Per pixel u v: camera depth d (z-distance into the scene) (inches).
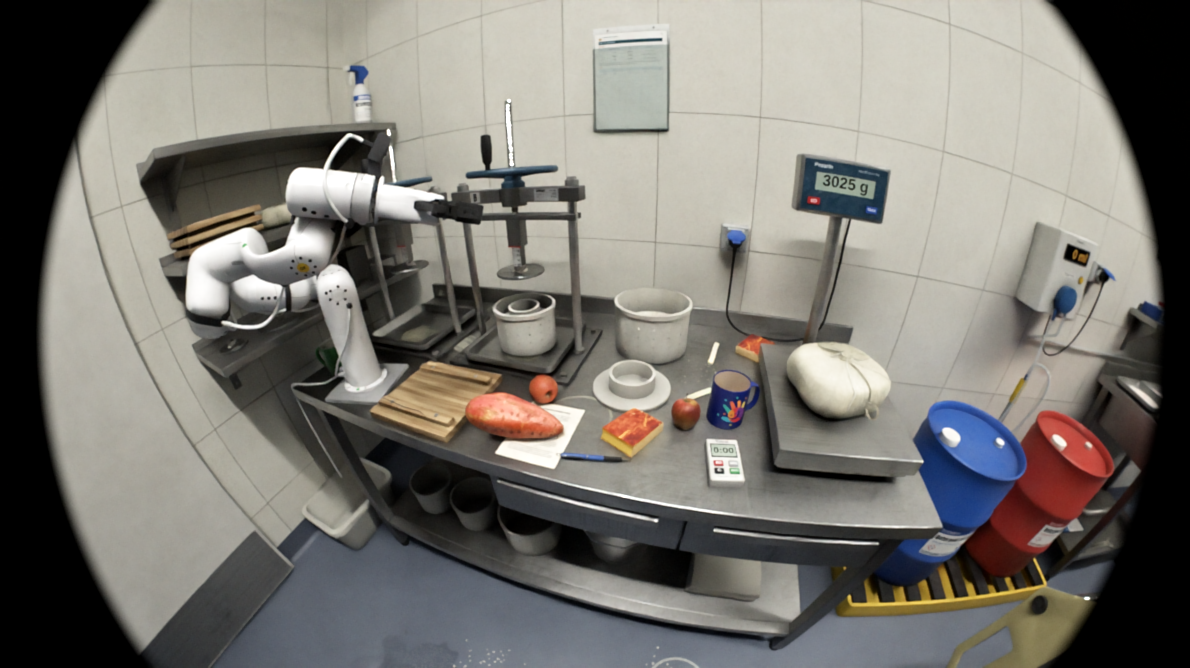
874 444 21.20
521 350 37.10
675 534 24.96
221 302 16.43
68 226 10.65
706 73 32.00
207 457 30.11
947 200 28.98
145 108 15.94
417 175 47.51
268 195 36.27
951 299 33.52
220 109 25.37
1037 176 22.25
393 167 34.42
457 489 47.20
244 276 17.23
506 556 42.05
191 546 24.32
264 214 31.66
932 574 34.08
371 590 40.73
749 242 39.53
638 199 41.04
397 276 50.67
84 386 13.83
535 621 39.94
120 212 16.90
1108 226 18.57
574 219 31.34
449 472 49.20
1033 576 25.78
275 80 31.25
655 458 25.52
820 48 26.82
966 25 18.52
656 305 42.23
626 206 41.85
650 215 41.55
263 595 33.39
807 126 31.45
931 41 21.48
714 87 32.52
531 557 42.13
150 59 13.87
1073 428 25.96
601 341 41.78
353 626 34.89
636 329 35.71
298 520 44.31
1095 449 21.32
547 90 37.38
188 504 25.27
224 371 25.79
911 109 26.23
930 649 26.85
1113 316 21.96
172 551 21.46
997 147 23.49
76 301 12.75
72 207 10.65
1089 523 24.87
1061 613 6.99
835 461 21.08
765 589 36.17
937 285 33.60
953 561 34.56
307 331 46.87
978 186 26.58
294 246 15.81
